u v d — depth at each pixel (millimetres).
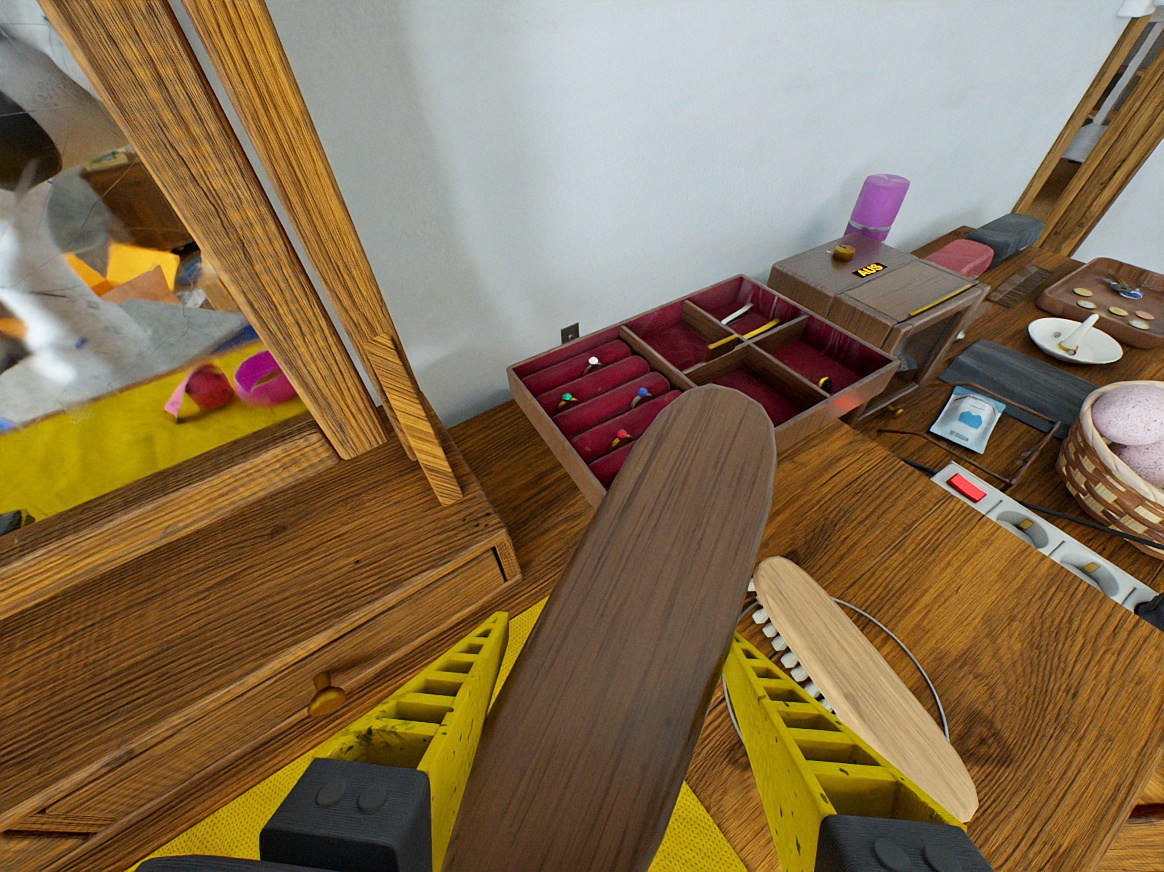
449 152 332
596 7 327
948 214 894
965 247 743
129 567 287
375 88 286
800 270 524
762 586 295
